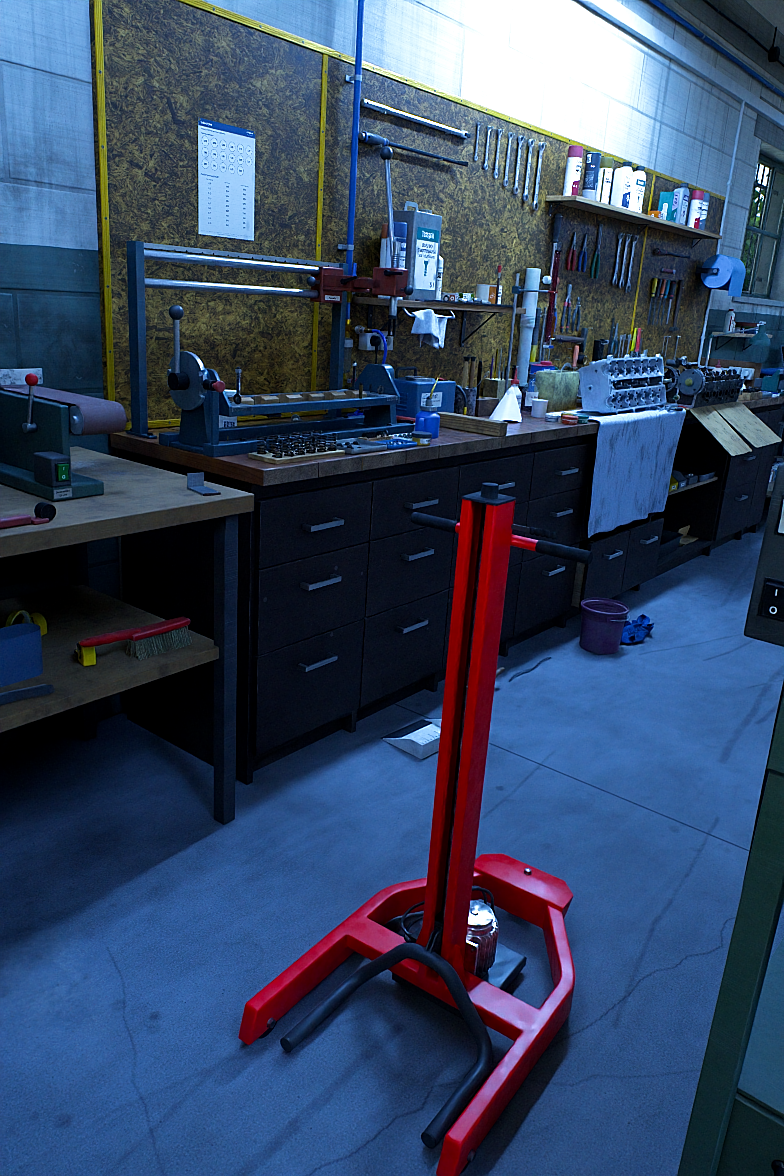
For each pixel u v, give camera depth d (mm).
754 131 5537
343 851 2151
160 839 2148
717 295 5738
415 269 3063
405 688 2906
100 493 1863
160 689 2571
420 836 2233
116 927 1847
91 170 2243
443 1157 1344
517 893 1919
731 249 5728
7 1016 1608
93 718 2576
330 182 2855
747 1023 933
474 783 1519
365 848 2169
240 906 1936
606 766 2641
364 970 1694
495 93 3435
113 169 2266
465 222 3455
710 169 5165
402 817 2309
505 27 3383
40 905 1895
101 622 2176
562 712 2973
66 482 1794
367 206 3013
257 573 2217
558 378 3658
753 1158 1020
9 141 2070
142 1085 1490
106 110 2212
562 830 2301
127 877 2003
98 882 1980
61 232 2222
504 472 3019
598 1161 1413
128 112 2259
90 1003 1650
